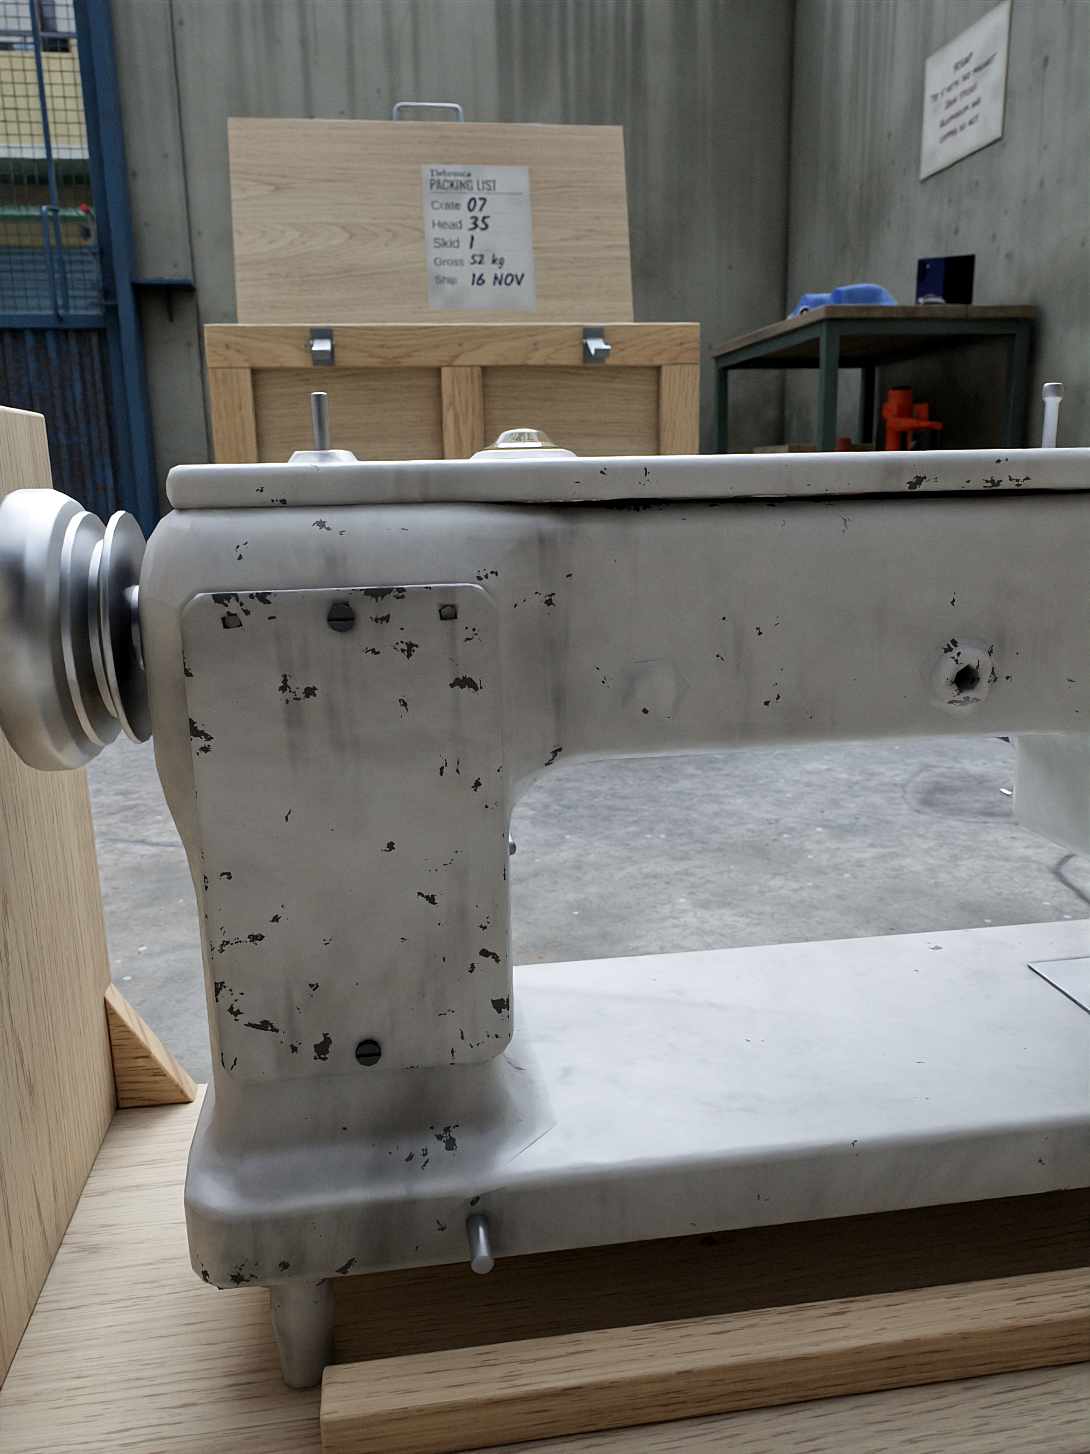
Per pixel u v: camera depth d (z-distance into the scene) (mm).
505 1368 390
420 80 3991
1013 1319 407
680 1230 407
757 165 4226
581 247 2084
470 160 2059
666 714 406
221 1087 404
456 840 385
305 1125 406
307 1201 384
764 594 403
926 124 3198
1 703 369
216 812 371
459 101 4025
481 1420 380
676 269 4267
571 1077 458
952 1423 389
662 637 401
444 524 374
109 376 3985
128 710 394
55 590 372
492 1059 416
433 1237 392
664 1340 401
